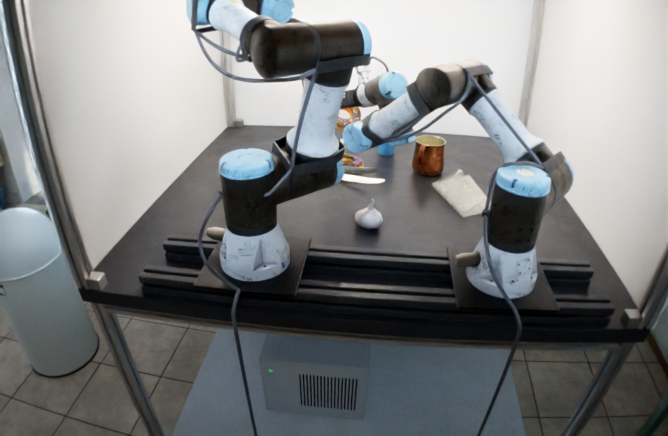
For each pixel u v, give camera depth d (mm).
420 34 1415
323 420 1297
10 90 2781
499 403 1324
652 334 1807
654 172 711
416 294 748
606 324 704
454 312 733
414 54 1453
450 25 1384
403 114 808
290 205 1102
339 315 757
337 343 1253
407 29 1413
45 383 1618
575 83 1073
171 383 1677
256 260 754
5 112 2766
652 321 675
